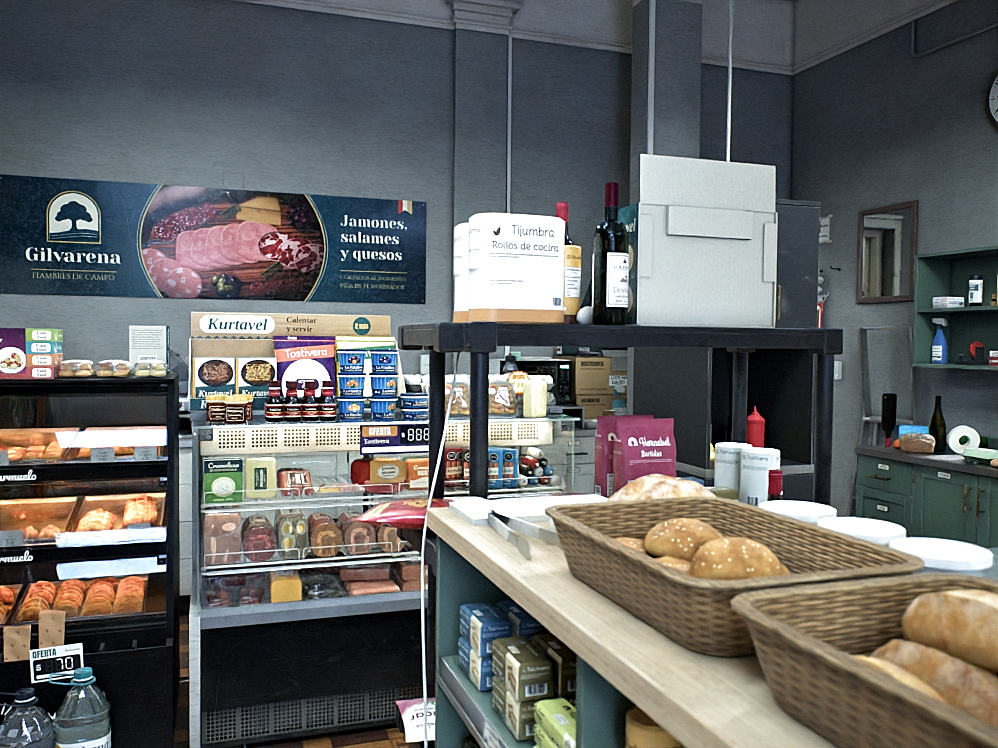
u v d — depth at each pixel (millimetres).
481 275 1706
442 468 1960
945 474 4131
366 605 2978
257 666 2882
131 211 4646
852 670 593
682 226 1802
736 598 752
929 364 4556
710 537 1045
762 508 1203
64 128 4530
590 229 5547
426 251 5196
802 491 3461
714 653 833
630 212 1808
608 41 5538
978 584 818
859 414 5401
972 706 644
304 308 4972
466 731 1603
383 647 3022
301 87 4919
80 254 4572
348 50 4999
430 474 1959
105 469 2869
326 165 4982
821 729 663
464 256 1846
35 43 4470
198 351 3243
